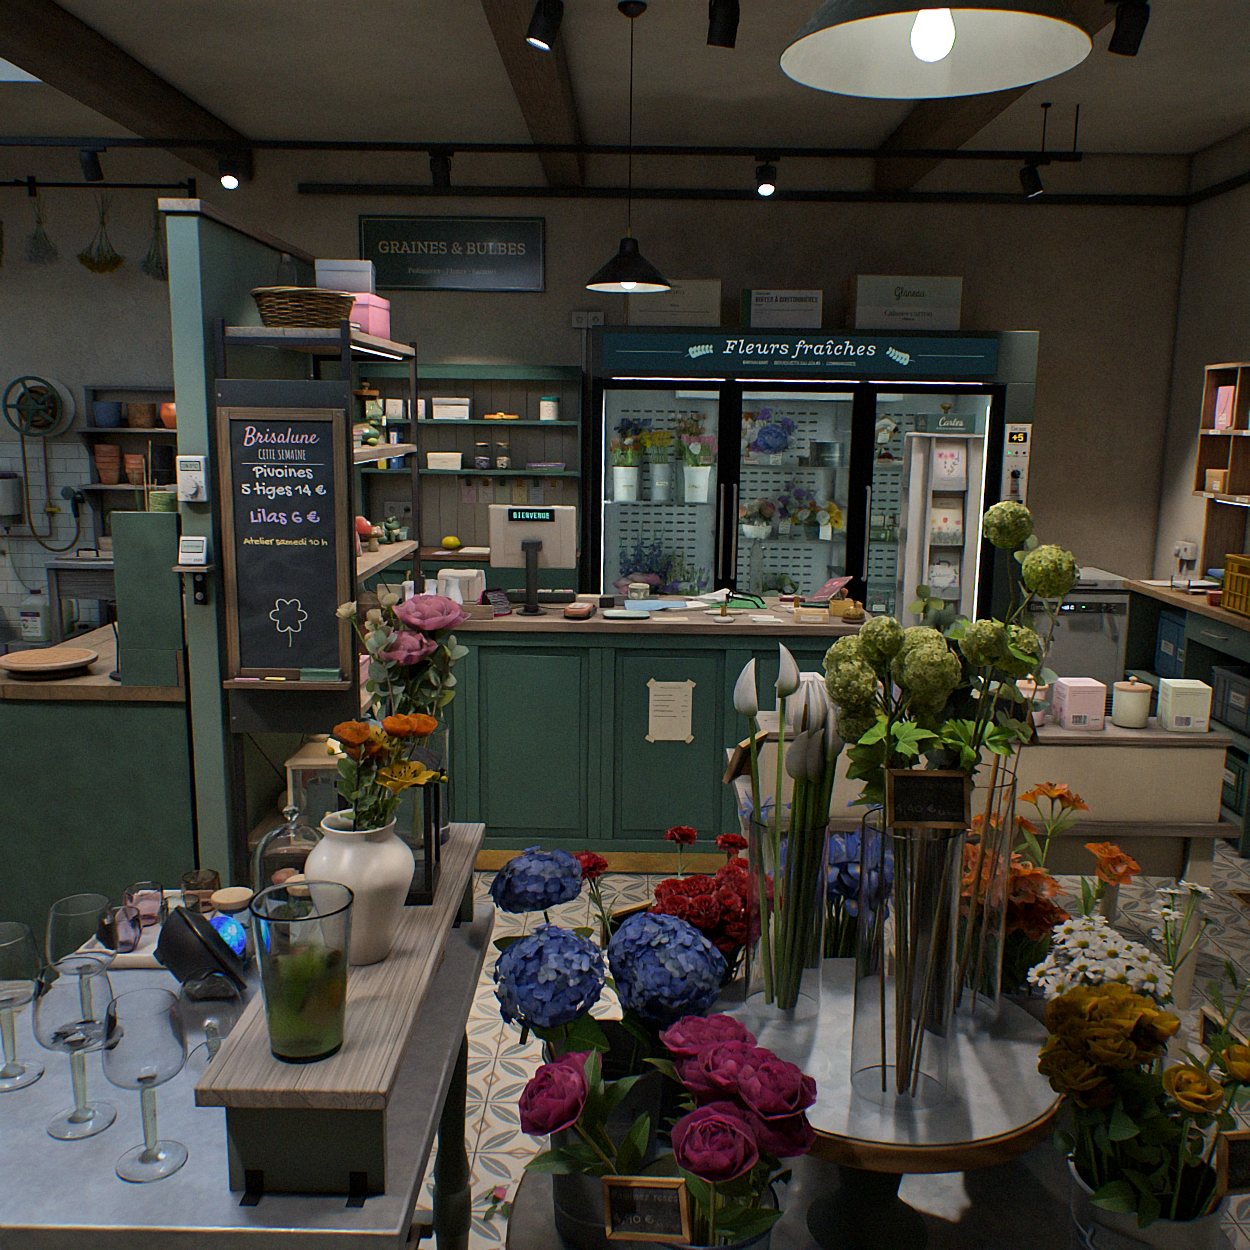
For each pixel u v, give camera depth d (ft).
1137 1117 5.093
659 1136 7.296
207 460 10.003
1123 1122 4.998
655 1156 6.454
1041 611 19.923
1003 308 20.887
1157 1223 5.080
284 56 15.526
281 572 10.139
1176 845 8.621
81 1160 4.692
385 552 12.062
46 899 10.812
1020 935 6.991
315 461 9.971
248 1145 4.485
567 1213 6.346
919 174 19.151
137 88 15.797
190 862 10.742
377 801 5.249
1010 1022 6.539
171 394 21.223
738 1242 5.101
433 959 5.294
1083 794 8.423
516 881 6.491
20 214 20.688
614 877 14.041
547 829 14.097
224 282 10.304
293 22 14.161
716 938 6.872
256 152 20.487
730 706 13.779
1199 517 19.945
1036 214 20.604
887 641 5.197
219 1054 4.487
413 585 13.895
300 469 9.983
